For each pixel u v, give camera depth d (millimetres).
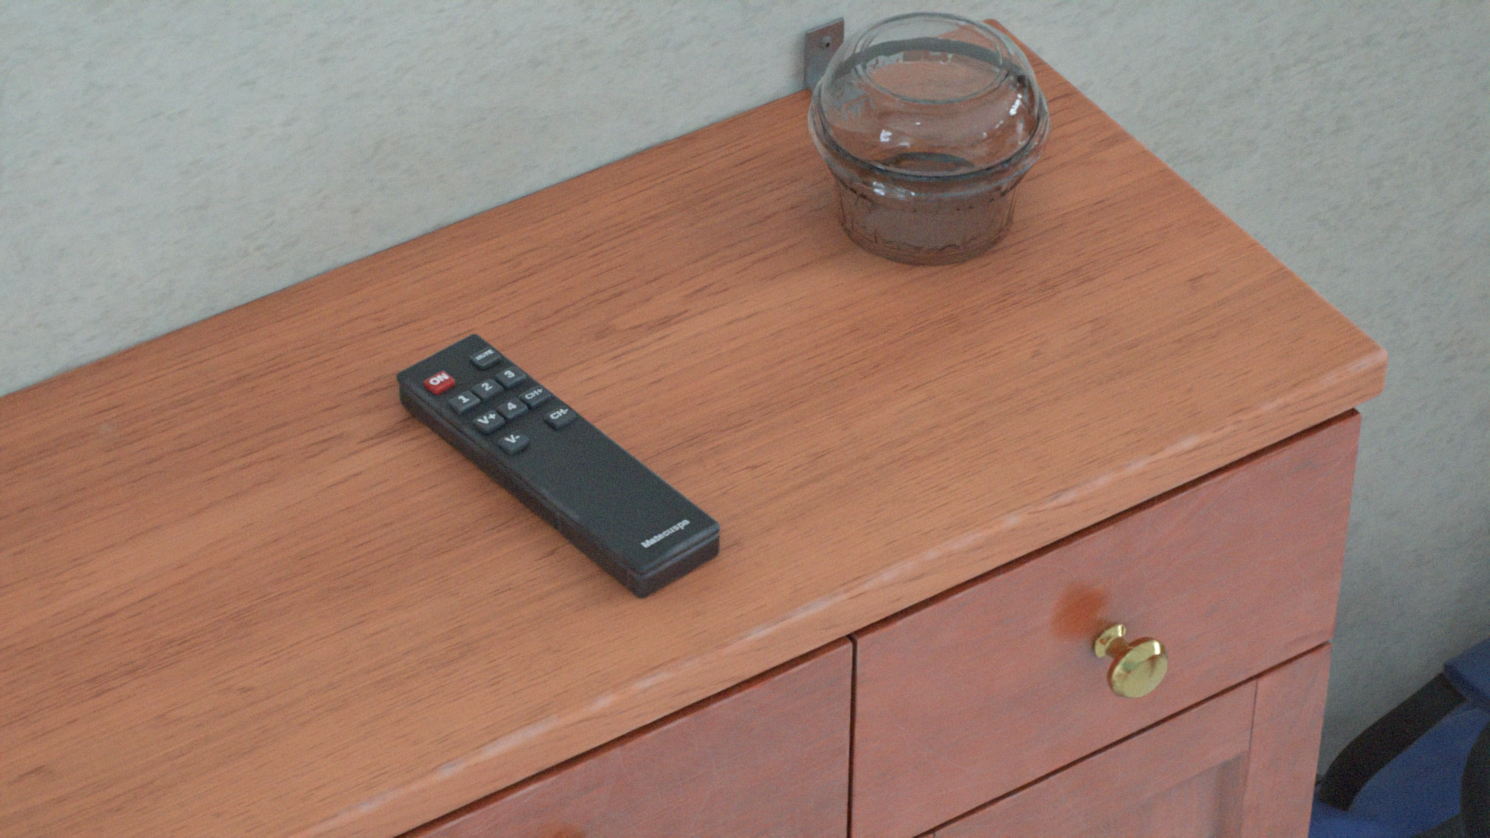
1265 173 2581
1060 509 2069
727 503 2060
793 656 2019
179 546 2034
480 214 2226
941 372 2134
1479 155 2691
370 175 2177
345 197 2176
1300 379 2132
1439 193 2690
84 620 1996
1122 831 2267
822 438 2096
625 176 2250
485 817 1958
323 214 2174
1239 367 2138
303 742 1937
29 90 2025
